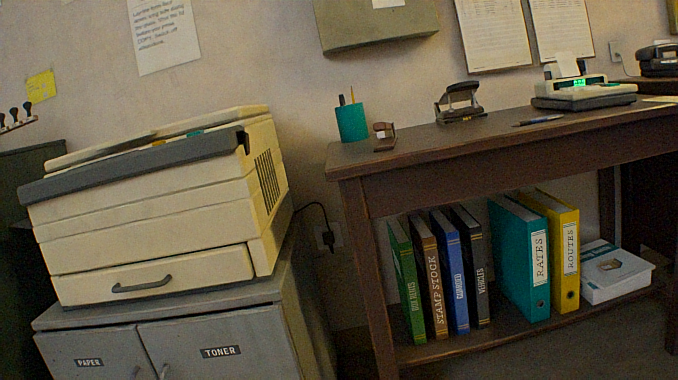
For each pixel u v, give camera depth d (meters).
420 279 1.159
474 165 0.785
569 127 0.740
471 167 0.786
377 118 1.227
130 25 1.143
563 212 0.957
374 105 1.218
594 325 1.179
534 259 0.960
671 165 0.969
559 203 1.021
